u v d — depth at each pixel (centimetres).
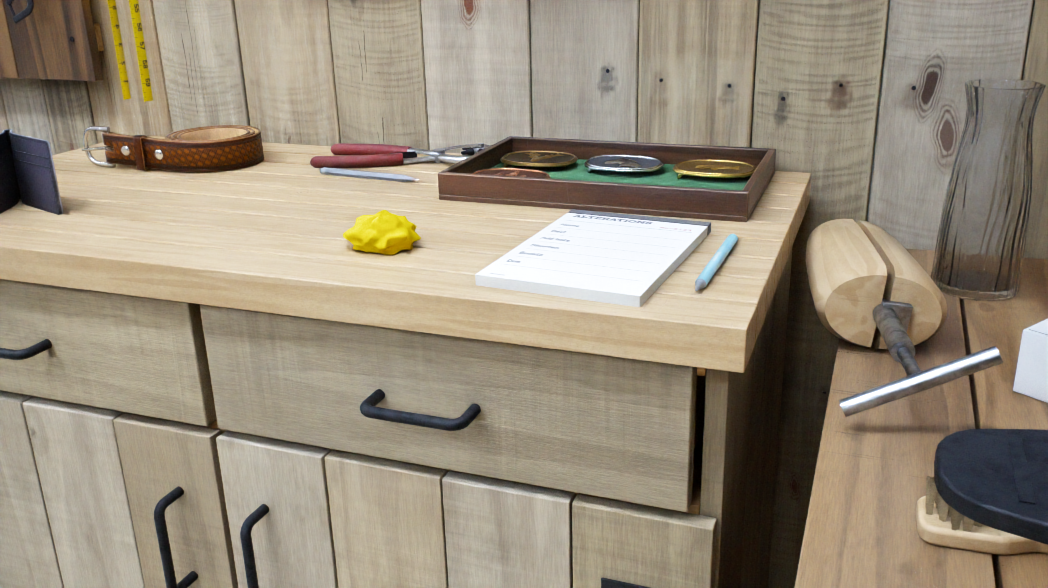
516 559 83.4
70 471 100.7
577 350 73.3
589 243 84.8
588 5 116.6
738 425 81.6
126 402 94.4
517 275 77.2
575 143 117.7
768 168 104.9
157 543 99.5
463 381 79.3
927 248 111.9
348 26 129.0
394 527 87.3
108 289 88.7
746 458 90.1
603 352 72.6
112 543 102.2
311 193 108.1
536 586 83.6
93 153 132.3
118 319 91.0
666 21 113.8
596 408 75.7
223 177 116.6
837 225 96.0
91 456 98.7
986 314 90.4
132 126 147.5
